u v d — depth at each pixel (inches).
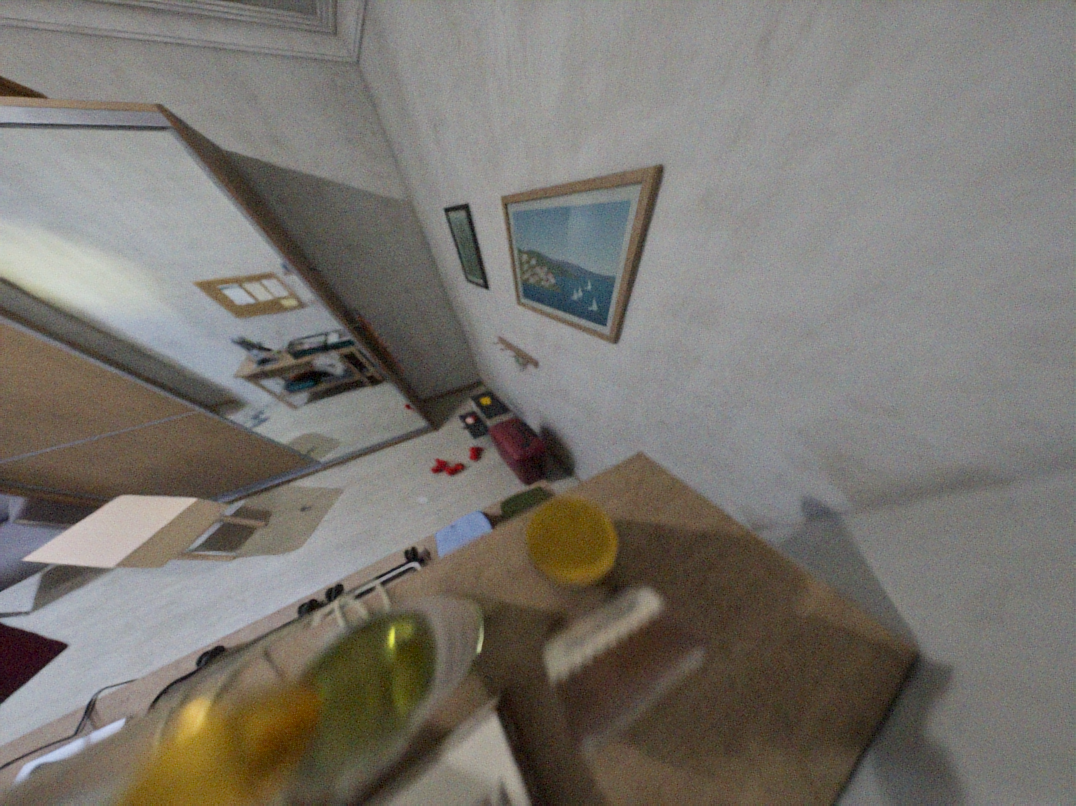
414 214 64.48
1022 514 9.62
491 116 26.23
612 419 39.43
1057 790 4.32
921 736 5.86
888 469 15.35
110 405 47.98
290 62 42.53
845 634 7.71
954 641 7.18
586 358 36.15
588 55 16.52
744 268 15.83
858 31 9.32
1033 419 10.61
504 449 58.55
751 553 9.62
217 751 2.42
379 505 73.01
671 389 26.15
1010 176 8.58
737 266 16.06
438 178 43.88
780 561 9.35
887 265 11.51
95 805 3.61
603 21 15.00
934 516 12.42
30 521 50.69
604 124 17.94
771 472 21.89
